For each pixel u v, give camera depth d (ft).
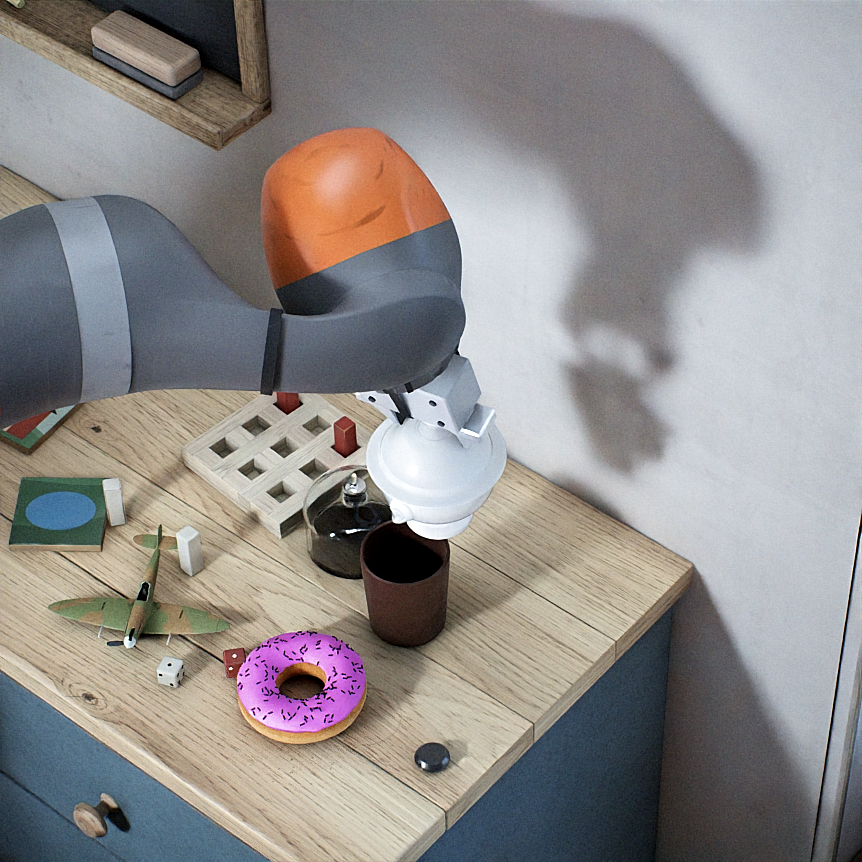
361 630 6.960
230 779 6.615
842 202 5.897
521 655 6.886
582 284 6.714
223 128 7.045
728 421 6.645
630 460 7.029
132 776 6.825
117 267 5.430
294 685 6.830
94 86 7.736
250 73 7.055
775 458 6.605
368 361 5.591
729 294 6.349
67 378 5.461
